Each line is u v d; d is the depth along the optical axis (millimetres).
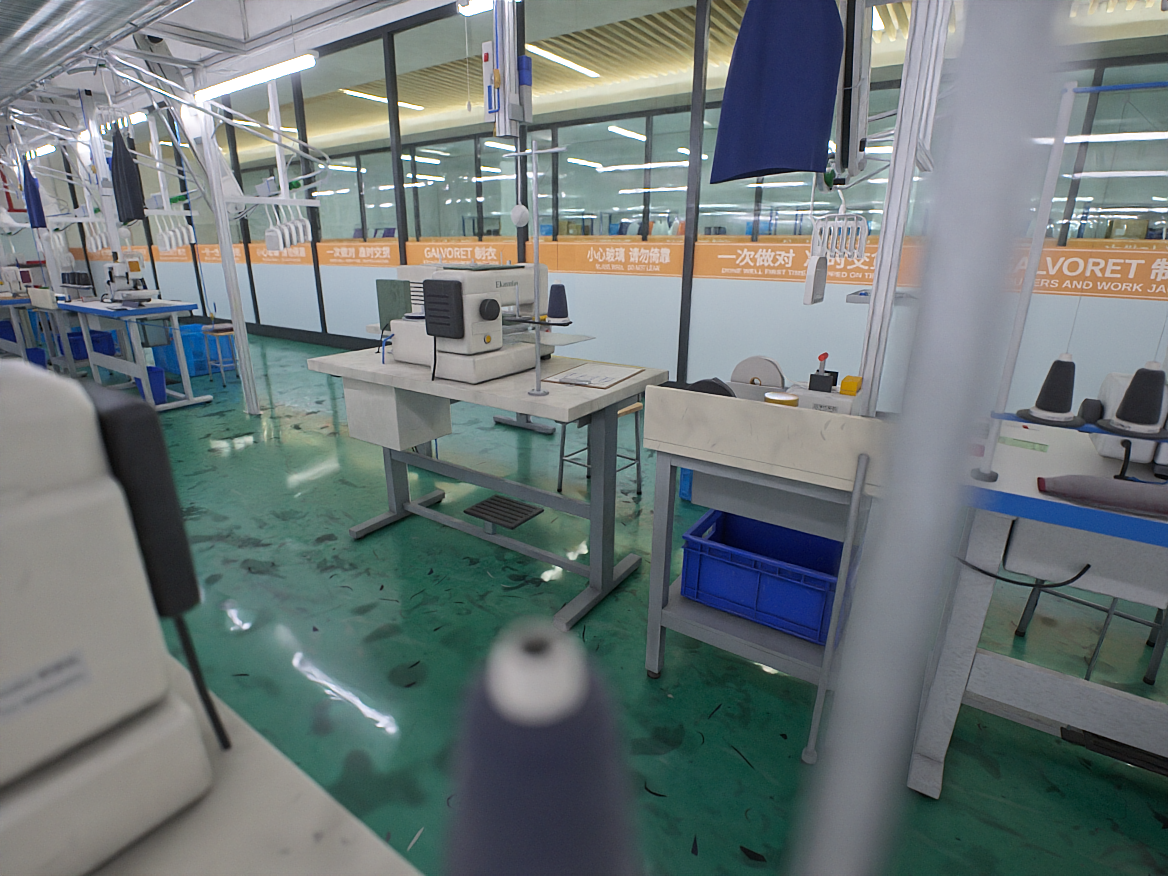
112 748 385
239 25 6240
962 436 71
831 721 94
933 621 80
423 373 1926
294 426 3899
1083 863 1116
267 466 3196
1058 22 57
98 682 378
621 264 4500
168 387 4968
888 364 3624
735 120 1424
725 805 1261
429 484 2966
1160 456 1048
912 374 73
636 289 4484
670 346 4447
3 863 336
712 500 1481
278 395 4699
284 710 1516
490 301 1732
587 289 4733
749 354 4115
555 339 2038
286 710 1516
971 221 64
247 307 7867
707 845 1174
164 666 415
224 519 2575
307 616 1906
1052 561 1107
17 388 334
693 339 4326
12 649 336
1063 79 59
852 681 88
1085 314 3012
